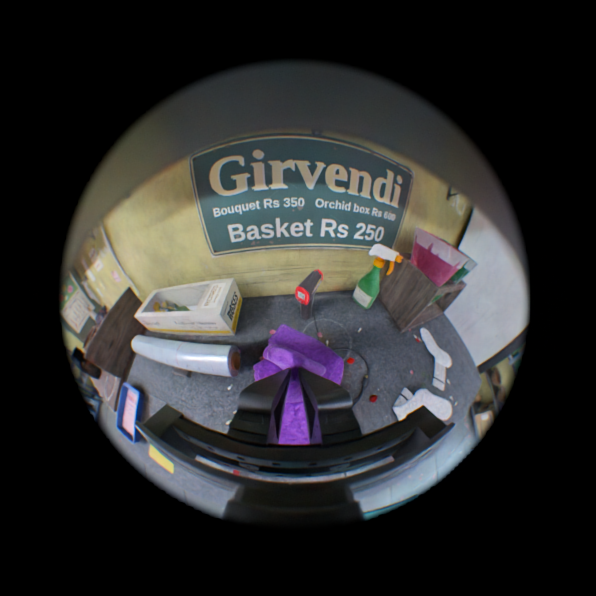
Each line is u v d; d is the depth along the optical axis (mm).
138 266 264
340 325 357
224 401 195
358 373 248
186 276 352
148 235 211
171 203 183
